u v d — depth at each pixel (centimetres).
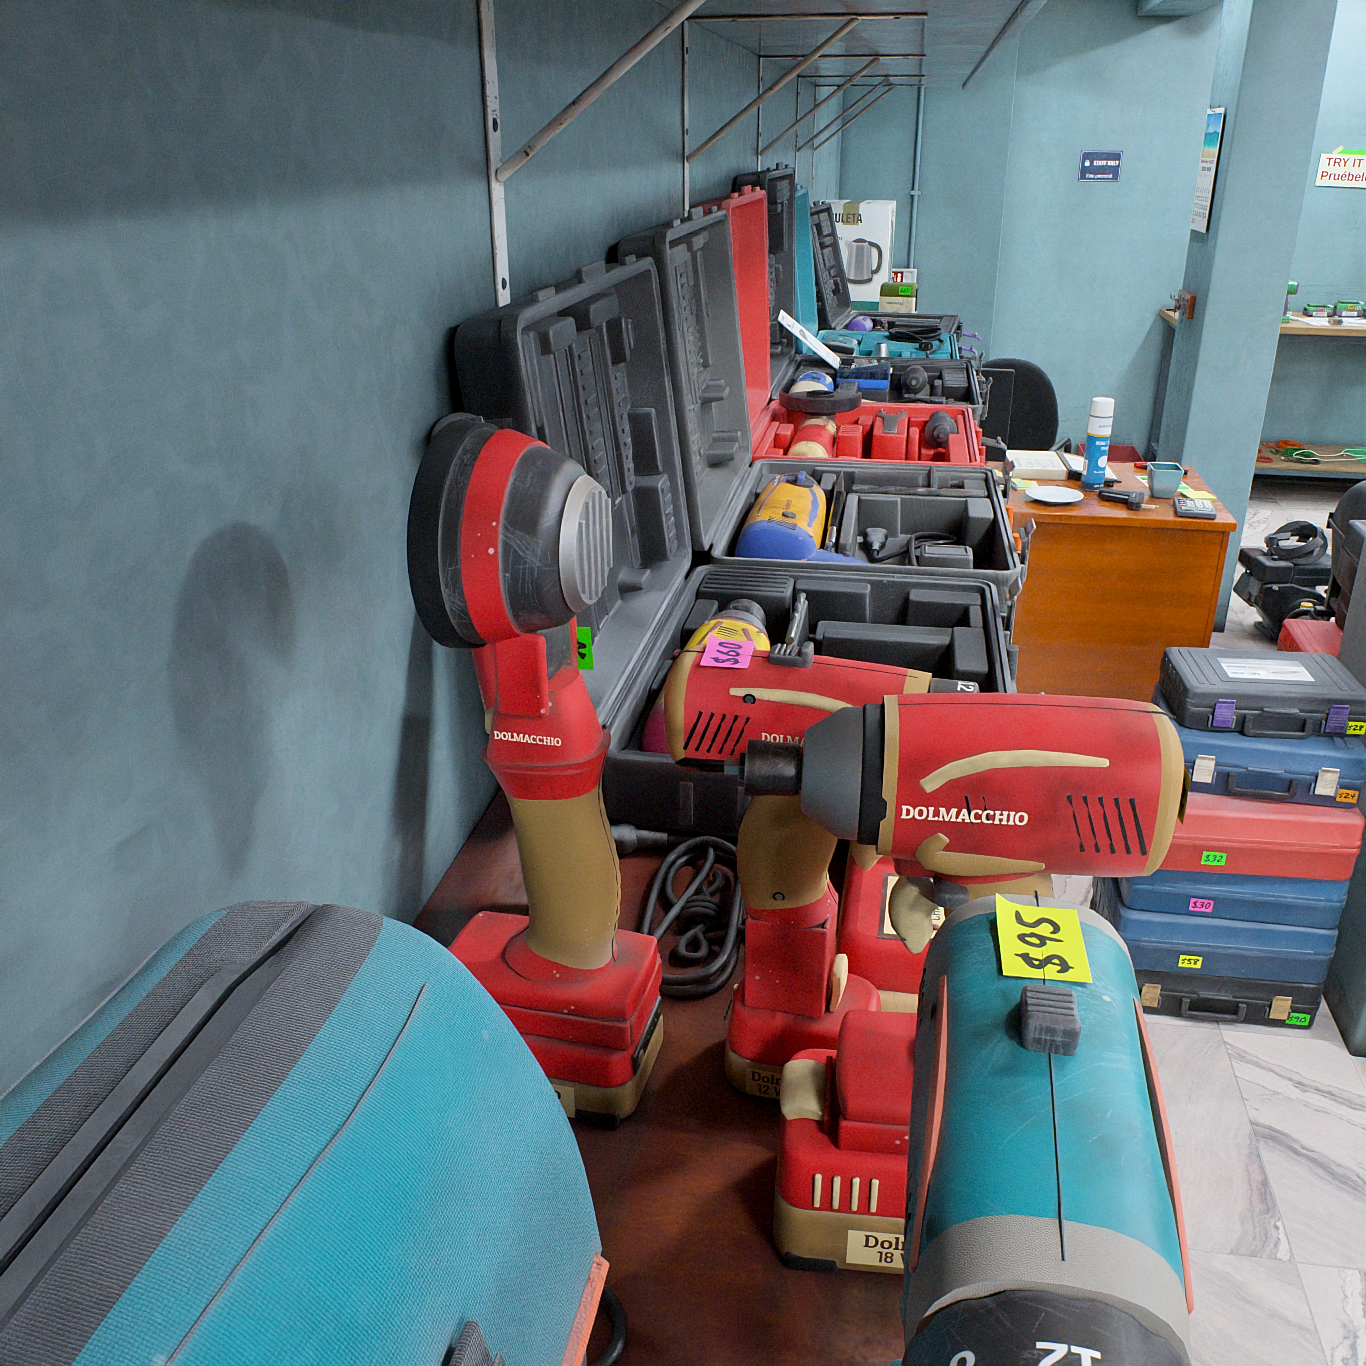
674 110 141.2
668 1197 57.5
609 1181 58.4
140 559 47.1
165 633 49.1
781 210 224.4
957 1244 24.1
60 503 42.3
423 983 32.6
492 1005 34.3
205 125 49.1
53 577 42.2
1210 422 430.9
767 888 59.3
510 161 82.0
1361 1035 244.8
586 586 51.8
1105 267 641.1
